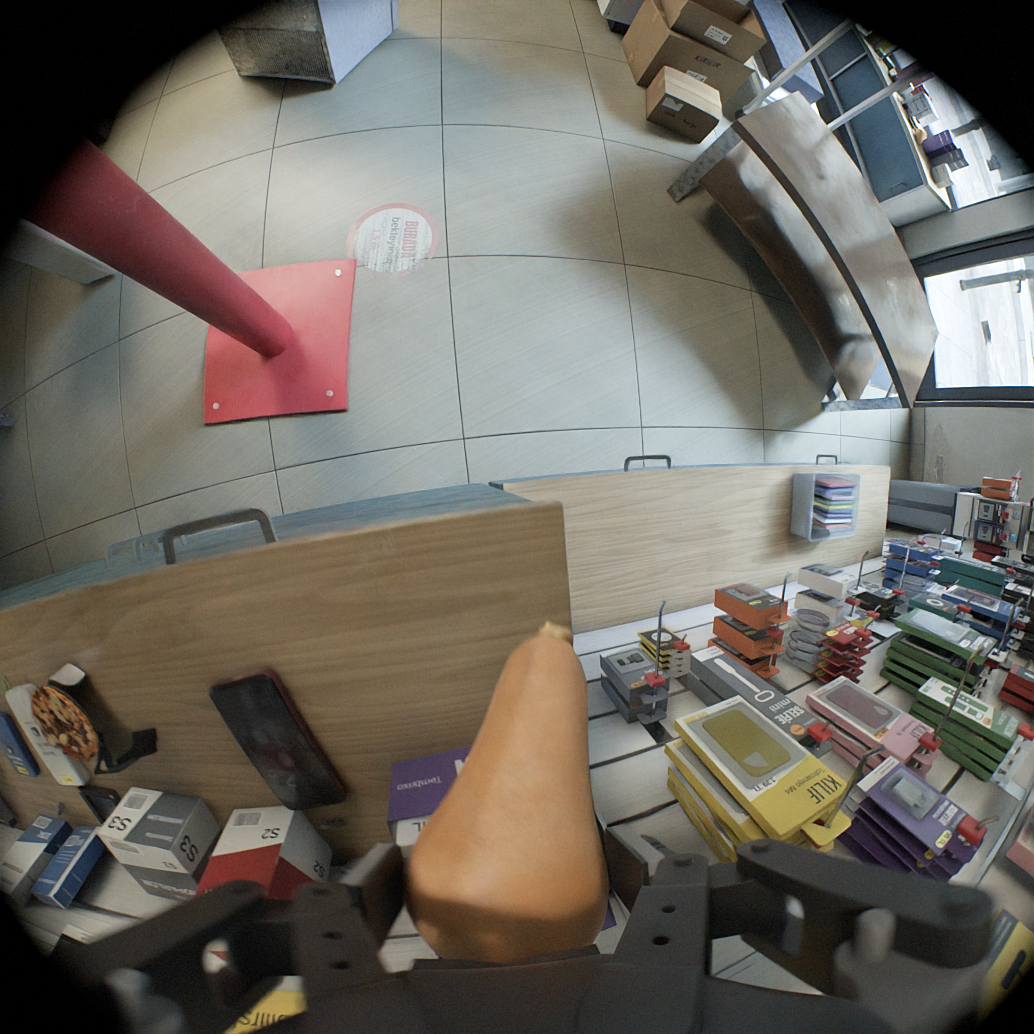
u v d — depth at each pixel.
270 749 0.254
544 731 0.105
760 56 0.586
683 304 1.093
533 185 0.861
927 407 1.442
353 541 0.243
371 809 0.305
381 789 0.302
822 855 0.051
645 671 0.545
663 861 0.070
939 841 0.163
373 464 1.008
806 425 1.357
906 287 0.821
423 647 0.276
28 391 0.519
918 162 0.665
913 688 0.434
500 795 0.093
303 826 0.278
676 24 0.442
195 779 0.250
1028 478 0.932
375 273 0.846
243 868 0.204
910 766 0.305
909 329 0.869
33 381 0.519
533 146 0.808
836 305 1.068
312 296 0.808
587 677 0.677
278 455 0.922
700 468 0.829
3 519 0.575
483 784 0.097
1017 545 0.677
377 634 0.265
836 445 1.435
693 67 0.623
